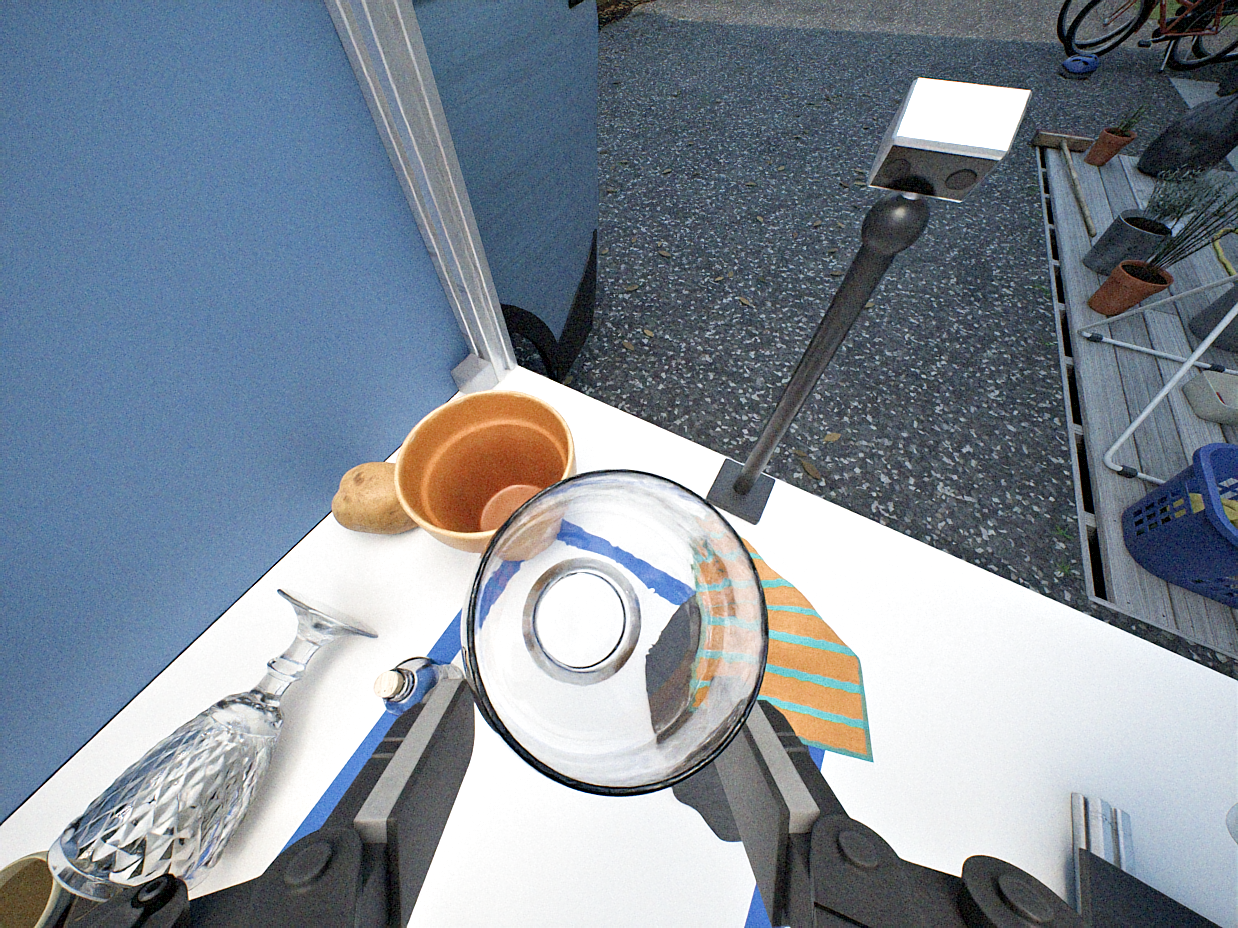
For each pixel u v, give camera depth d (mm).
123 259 226
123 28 195
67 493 246
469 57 463
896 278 1836
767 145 2664
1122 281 1579
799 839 62
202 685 335
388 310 382
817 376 267
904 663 341
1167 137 2268
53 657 274
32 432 224
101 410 244
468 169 521
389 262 363
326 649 349
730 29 4376
